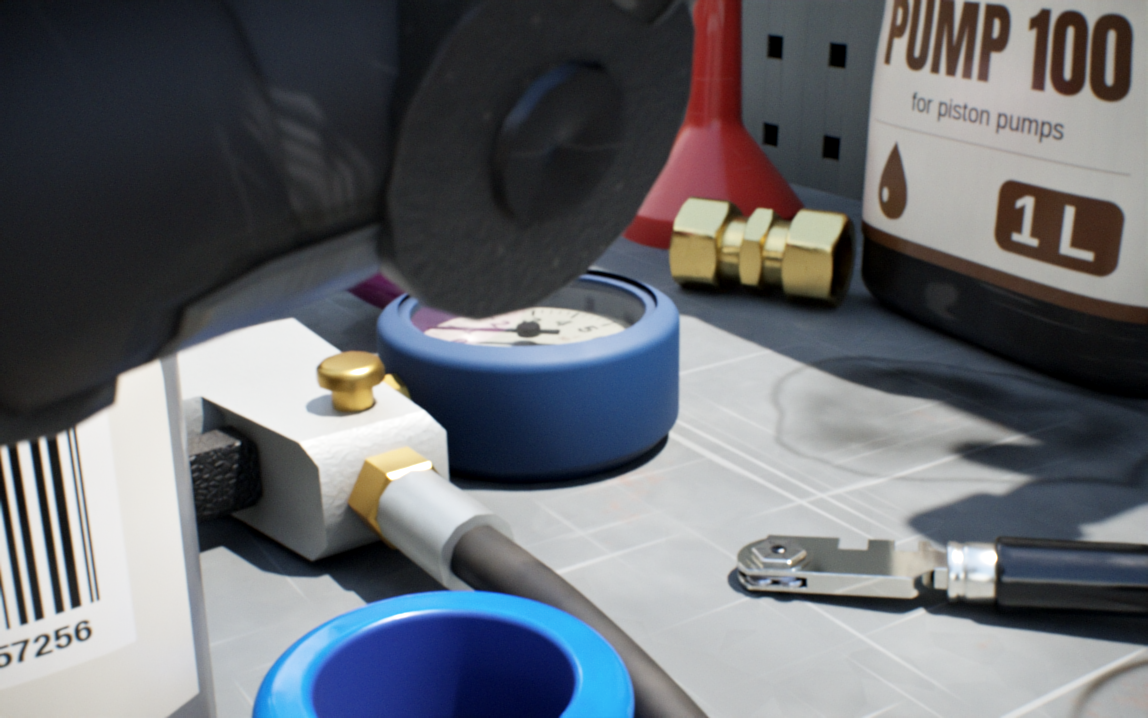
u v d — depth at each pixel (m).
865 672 0.210
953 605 0.230
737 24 0.459
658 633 0.222
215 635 0.221
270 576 0.240
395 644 0.186
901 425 0.309
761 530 0.258
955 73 0.343
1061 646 0.218
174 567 0.159
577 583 0.238
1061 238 0.321
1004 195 0.335
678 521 0.261
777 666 0.212
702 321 0.384
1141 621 0.225
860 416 0.314
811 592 0.231
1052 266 0.325
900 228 0.372
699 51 0.462
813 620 0.226
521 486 0.277
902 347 0.362
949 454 0.293
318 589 0.236
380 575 0.240
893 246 0.377
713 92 0.464
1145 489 0.275
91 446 0.145
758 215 0.400
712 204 0.407
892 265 0.379
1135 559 0.217
